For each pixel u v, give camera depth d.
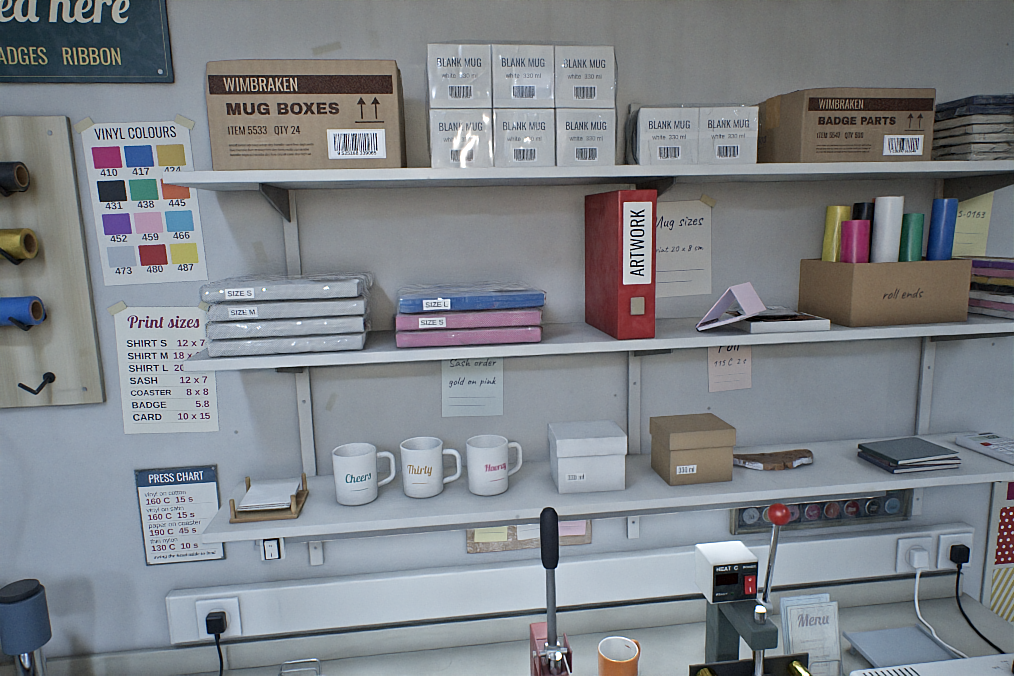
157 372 1.308
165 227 1.266
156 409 1.319
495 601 1.445
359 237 1.315
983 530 1.616
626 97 1.337
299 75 1.035
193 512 1.359
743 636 1.141
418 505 1.214
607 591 1.476
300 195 1.288
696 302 1.427
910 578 1.591
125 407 1.311
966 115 1.230
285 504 1.177
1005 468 1.322
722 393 1.469
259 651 1.410
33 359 1.261
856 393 1.511
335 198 1.297
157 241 1.268
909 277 1.240
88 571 1.356
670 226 1.391
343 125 1.055
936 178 1.428
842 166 1.157
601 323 1.255
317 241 1.307
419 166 1.308
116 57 1.200
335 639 1.428
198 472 1.347
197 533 1.367
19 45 1.178
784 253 1.434
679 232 1.395
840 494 1.287
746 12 1.339
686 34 1.331
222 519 1.175
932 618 1.531
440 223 1.331
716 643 1.257
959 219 1.471
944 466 1.325
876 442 1.396
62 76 1.194
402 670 1.396
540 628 1.192
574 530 1.466
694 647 1.448
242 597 1.371
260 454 1.361
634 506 1.213
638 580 1.481
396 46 1.266
